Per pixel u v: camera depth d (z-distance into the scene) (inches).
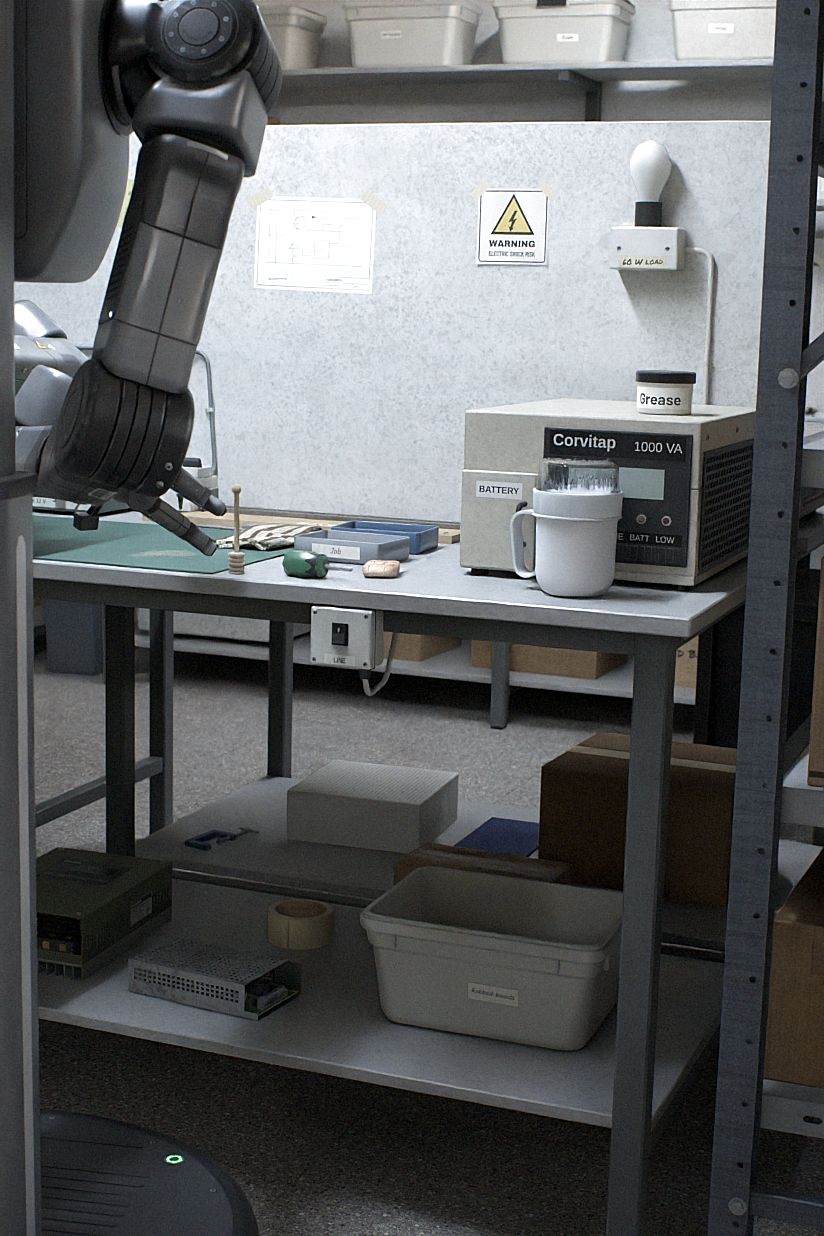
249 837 135.07
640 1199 86.60
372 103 232.40
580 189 105.02
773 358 77.34
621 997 85.32
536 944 93.72
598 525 84.03
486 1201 97.30
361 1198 97.29
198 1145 102.91
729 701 167.65
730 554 94.17
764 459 78.09
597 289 105.50
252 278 113.41
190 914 115.45
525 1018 95.40
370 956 108.89
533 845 134.35
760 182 101.22
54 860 113.32
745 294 102.43
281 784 150.07
